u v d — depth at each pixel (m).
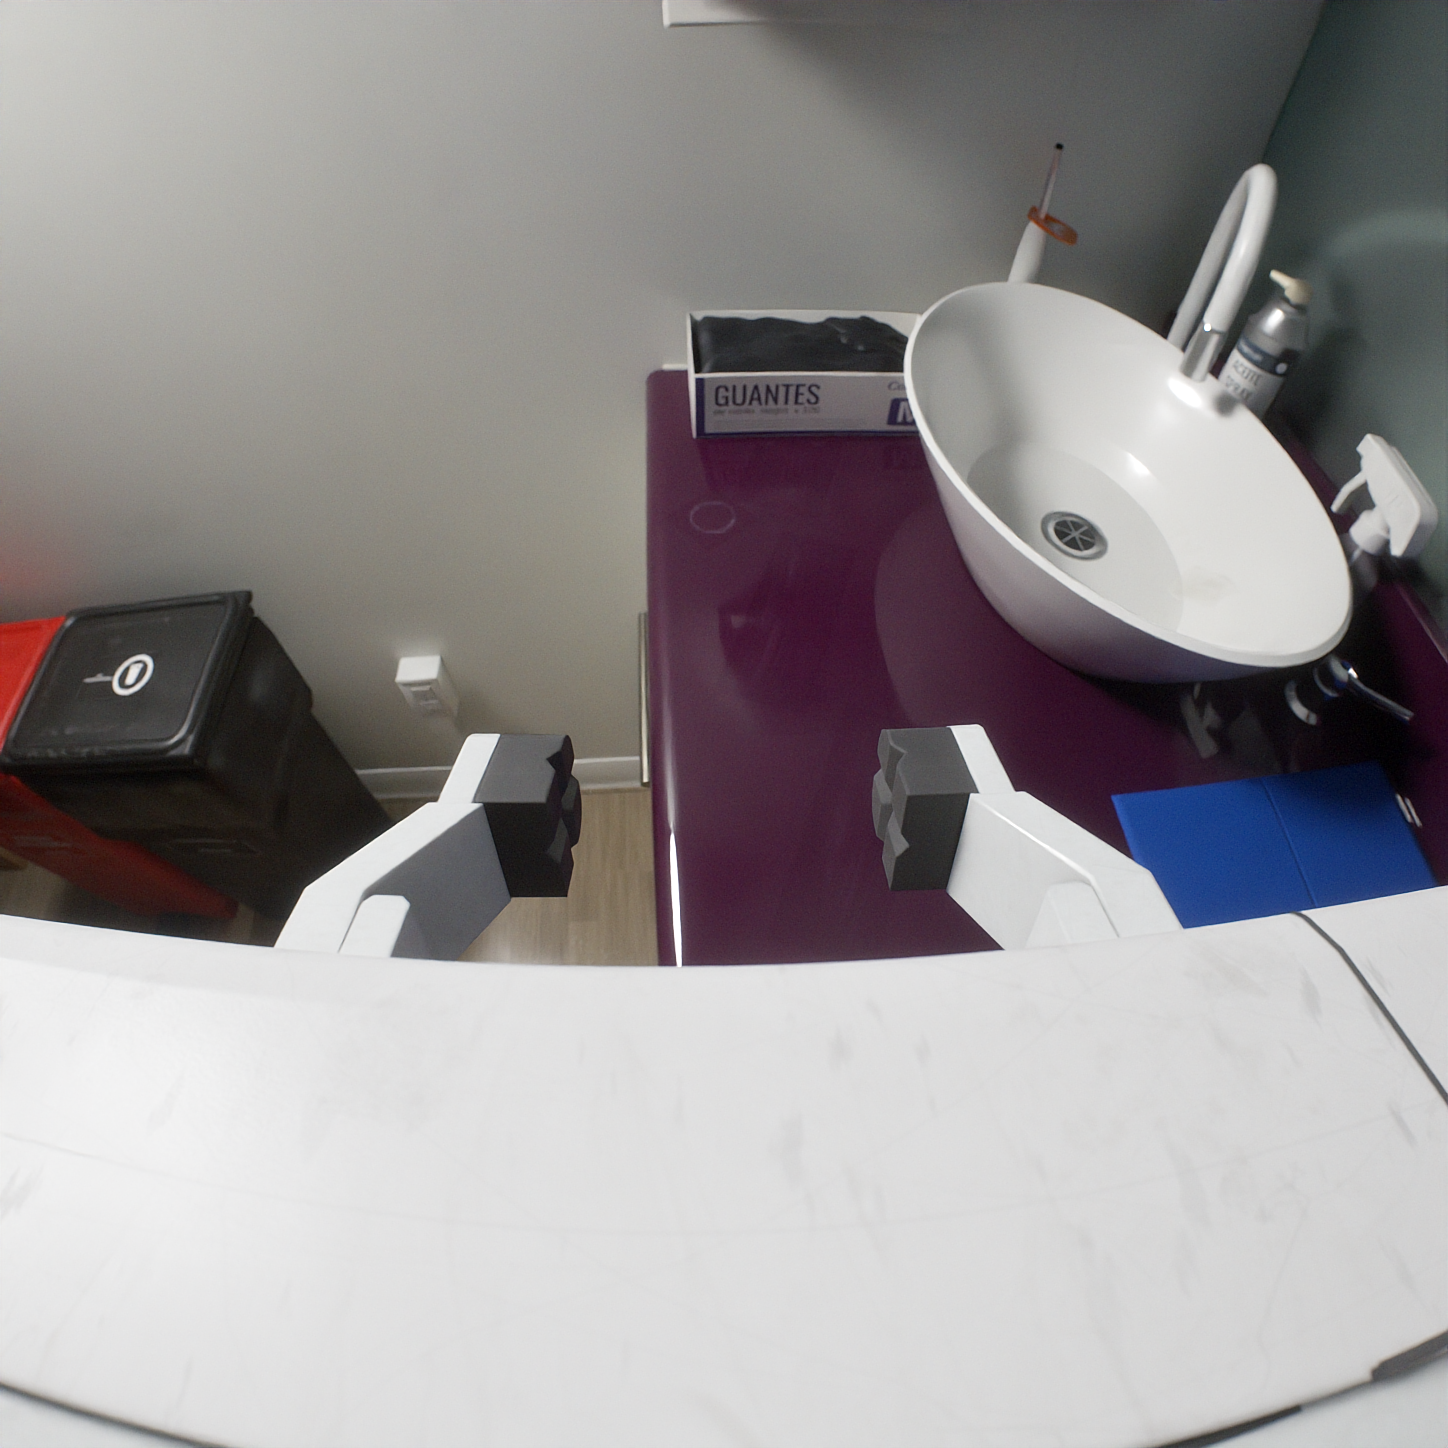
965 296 0.581
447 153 0.523
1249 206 0.416
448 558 0.934
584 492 0.870
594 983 0.056
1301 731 0.494
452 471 0.818
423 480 0.822
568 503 0.881
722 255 0.637
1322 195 0.478
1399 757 0.463
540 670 1.159
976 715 0.496
